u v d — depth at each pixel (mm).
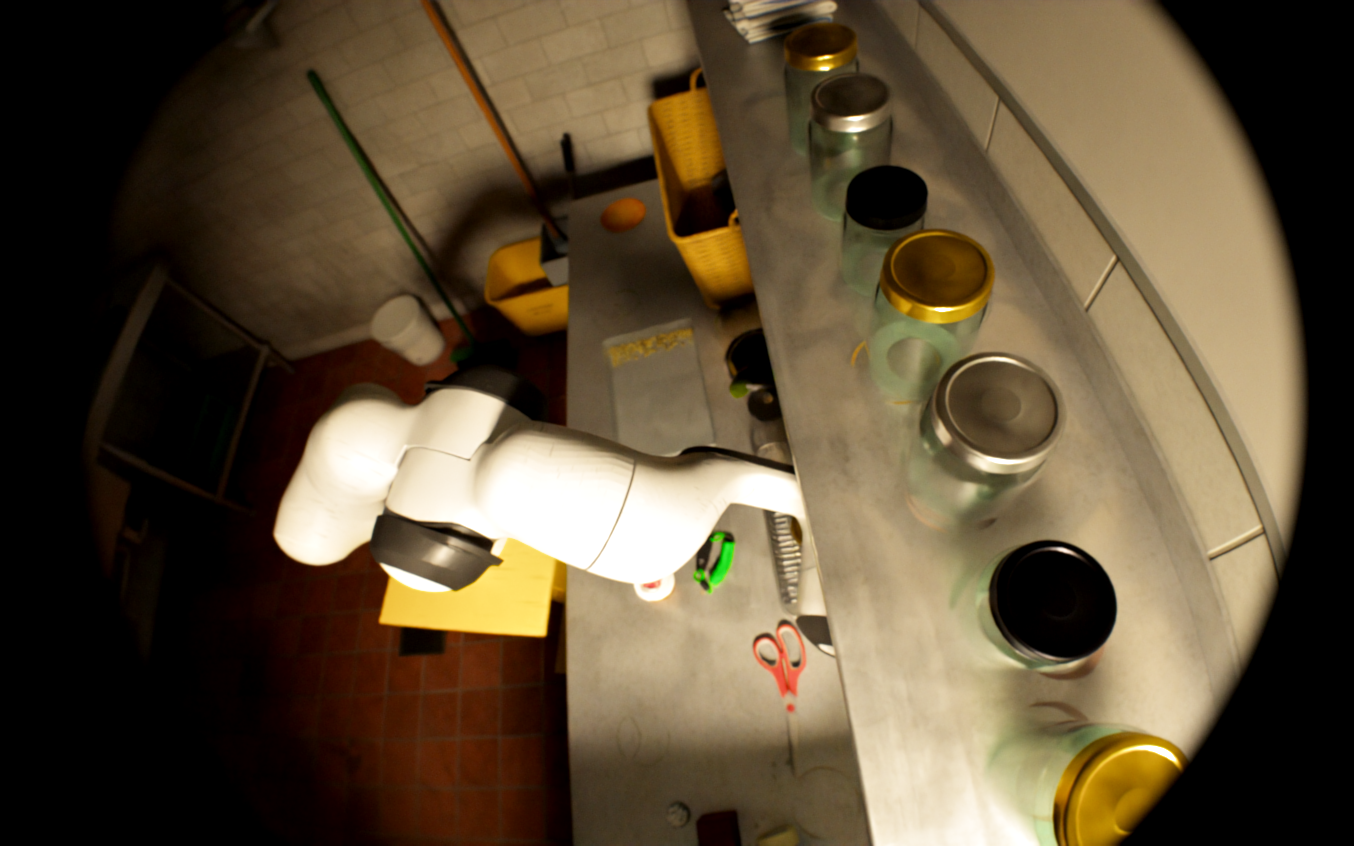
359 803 1617
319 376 2647
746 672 804
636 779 761
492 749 1637
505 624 892
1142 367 339
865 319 474
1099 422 386
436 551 420
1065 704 307
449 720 1707
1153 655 306
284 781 1693
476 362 2366
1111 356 373
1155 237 303
